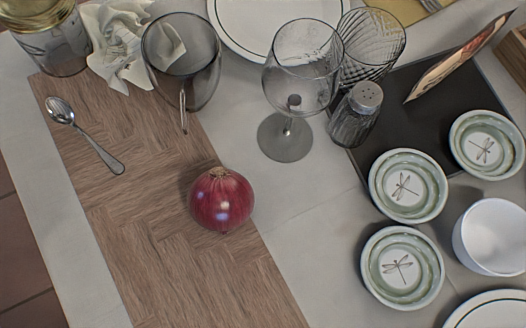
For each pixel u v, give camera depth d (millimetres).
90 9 644
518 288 563
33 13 505
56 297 1248
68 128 599
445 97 642
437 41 676
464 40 679
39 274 1266
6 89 613
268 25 661
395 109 632
